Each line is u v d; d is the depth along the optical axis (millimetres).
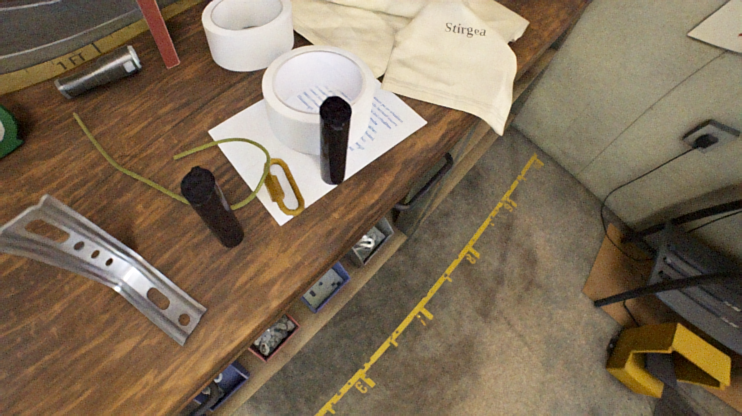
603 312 1189
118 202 267
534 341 1119
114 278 225
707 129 918
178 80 338
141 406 199
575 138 1353
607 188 1373
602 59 1048
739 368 1134
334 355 1045
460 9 361
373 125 331
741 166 952
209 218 211
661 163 1108
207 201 194
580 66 1129
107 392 200
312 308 897
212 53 344
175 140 302
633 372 990
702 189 1058
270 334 883
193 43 367
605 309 1192
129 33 368
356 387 1004
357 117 284
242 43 316
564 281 1238
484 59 375
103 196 268
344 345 1063
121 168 277
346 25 397
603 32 987
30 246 152
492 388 1033
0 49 330
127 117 309
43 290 225
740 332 920
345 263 1042
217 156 299
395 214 1135
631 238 1286
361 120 295
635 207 1309
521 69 419
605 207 1429
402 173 311
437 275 1204
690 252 1044
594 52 1053
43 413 192
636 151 1160
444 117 348
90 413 193
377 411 974
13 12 349
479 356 1082
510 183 1422
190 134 307
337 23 396
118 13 364
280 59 298
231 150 302
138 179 280
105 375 204
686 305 943
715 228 1110
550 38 460
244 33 309
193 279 247
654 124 1046
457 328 1123
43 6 360
